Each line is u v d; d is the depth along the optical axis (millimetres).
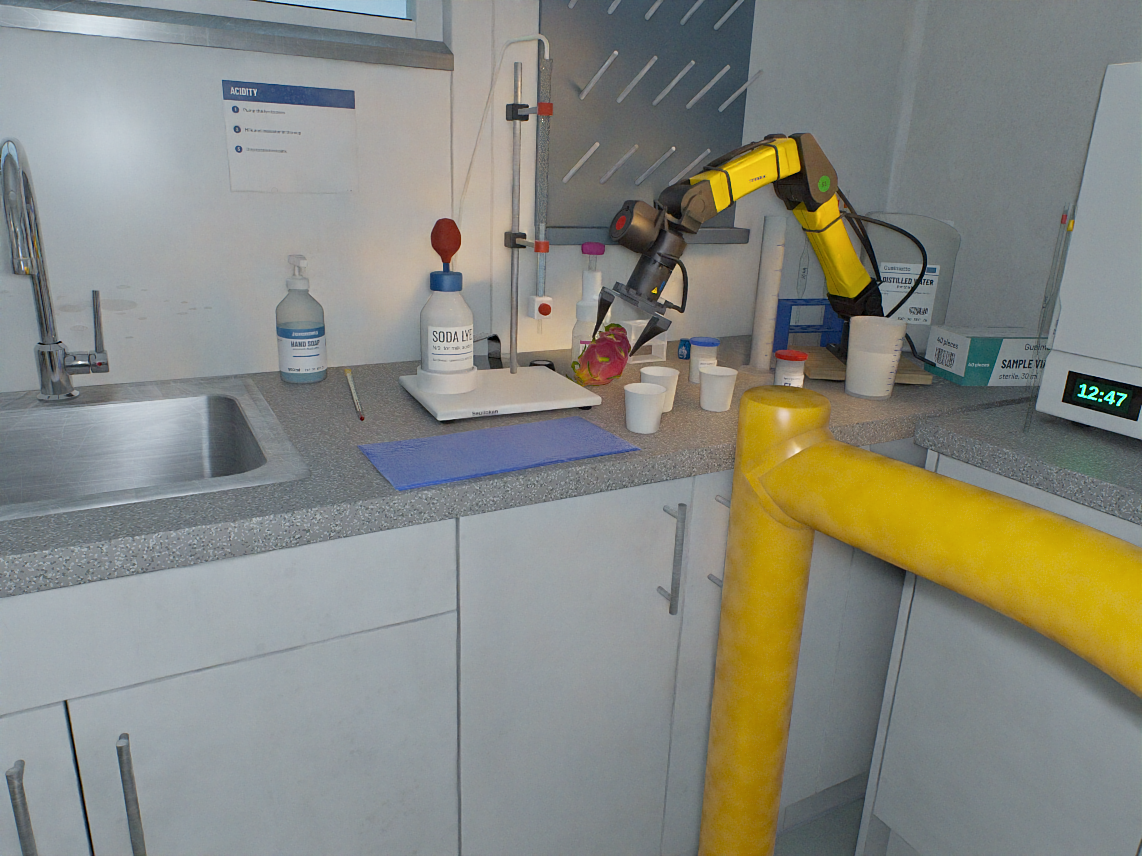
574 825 1236
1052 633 523
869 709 1539
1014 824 1236
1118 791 1092
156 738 879
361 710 994
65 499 841
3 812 823
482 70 1469
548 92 1528
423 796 1079
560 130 1562
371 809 1044
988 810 1273
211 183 1310
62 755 836
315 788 994
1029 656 1182
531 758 1154
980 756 1274
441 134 1466
